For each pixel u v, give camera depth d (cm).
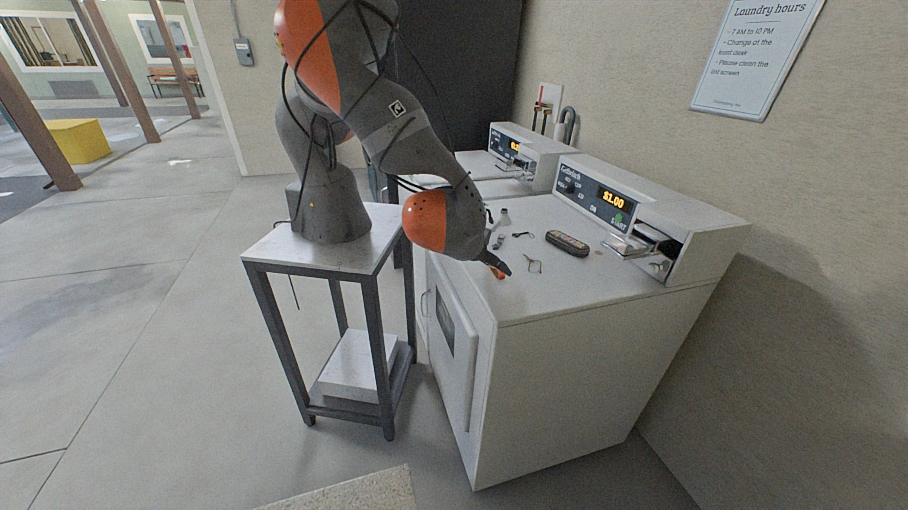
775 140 87.2
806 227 83.7
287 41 51.5
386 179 208.8
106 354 182.0
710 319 110.6
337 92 54.9
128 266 254.5
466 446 124.5
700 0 99.6
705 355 114.0
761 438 100.8
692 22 102.7
